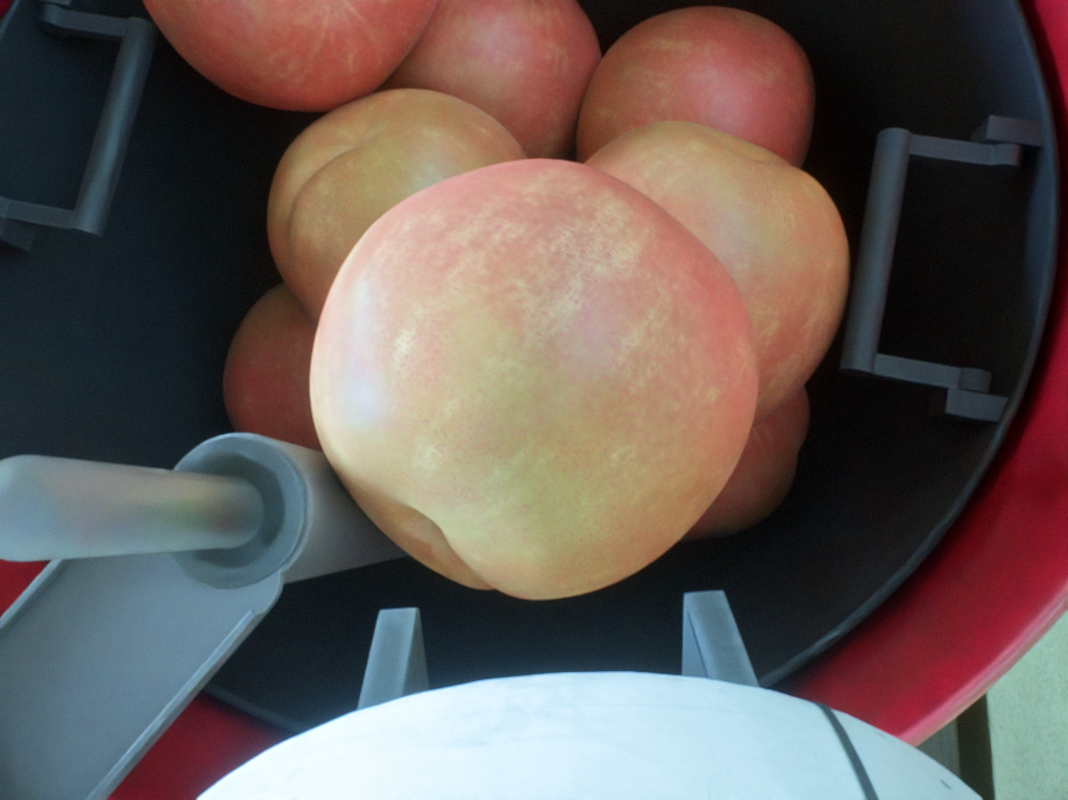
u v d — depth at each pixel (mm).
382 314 133
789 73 253
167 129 299
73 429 247
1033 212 206
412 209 141
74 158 266
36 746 144
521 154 248
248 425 290
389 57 239
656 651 248
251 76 226
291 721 199
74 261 268
